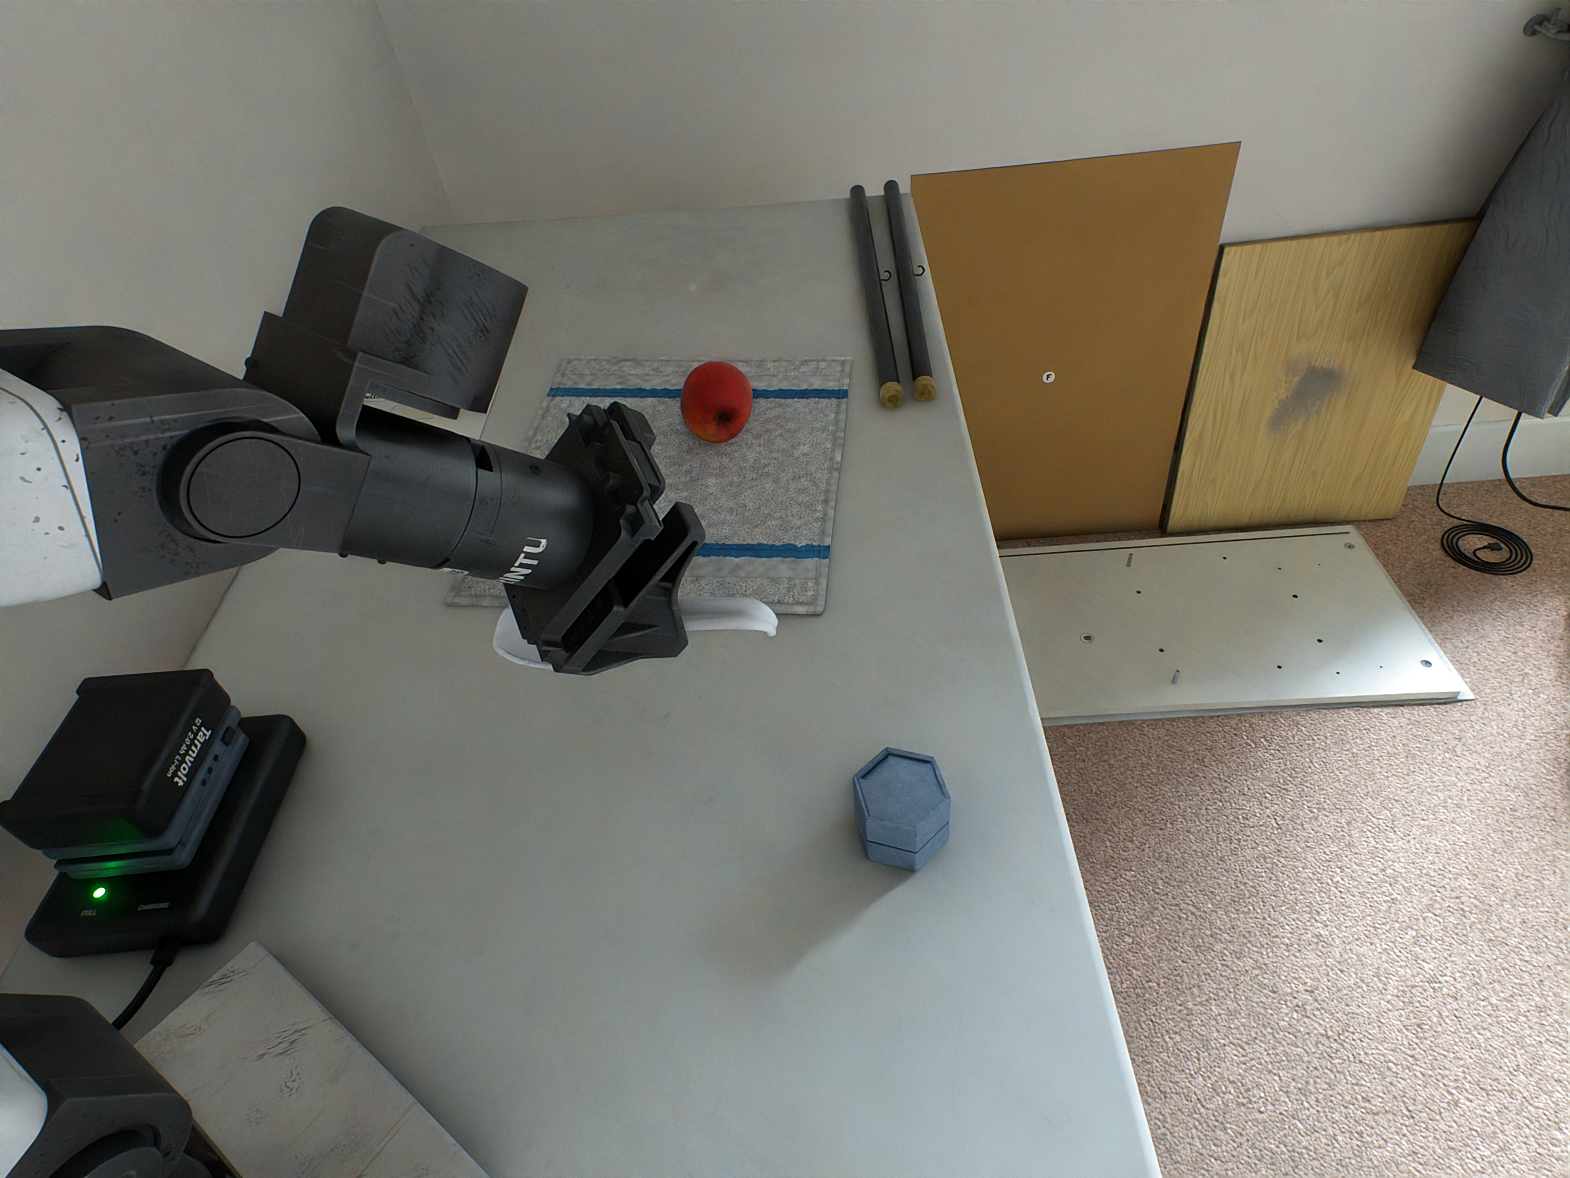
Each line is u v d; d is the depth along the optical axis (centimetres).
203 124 83.9
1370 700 146.9
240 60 90.3
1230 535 170.8
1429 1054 114.3
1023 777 59.2
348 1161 45.8
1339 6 124.3
